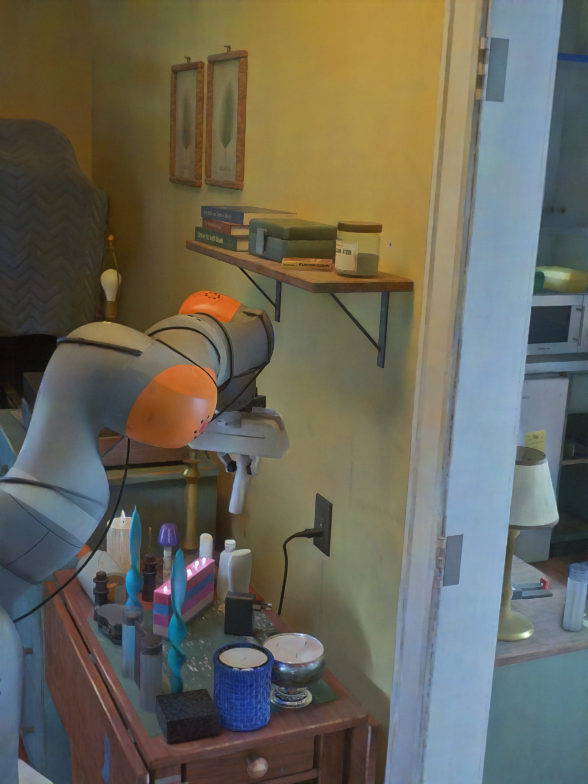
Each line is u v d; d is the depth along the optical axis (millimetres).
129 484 2407
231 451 1850
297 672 1749
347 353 1966
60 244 2864
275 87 2205
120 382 1330
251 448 1826
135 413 1334
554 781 2064
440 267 1616
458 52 1536
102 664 1917
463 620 1744
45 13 3578
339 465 2026
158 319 3101
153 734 1699
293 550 2260
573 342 4213
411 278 1733
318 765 1838
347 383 1974
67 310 2874
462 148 1541
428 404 1672
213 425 1843
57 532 1281
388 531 1858
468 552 1712
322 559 2124
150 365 1339
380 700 1924
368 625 1951
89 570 2155
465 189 1549
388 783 1863
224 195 2526
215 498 2510
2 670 1219
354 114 1885
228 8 2430
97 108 3638
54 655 2237
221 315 1713
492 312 1615
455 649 1752
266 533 2400
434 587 1699
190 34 2687
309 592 2194
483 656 1782
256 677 1700
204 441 1869
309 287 1662
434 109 1638
